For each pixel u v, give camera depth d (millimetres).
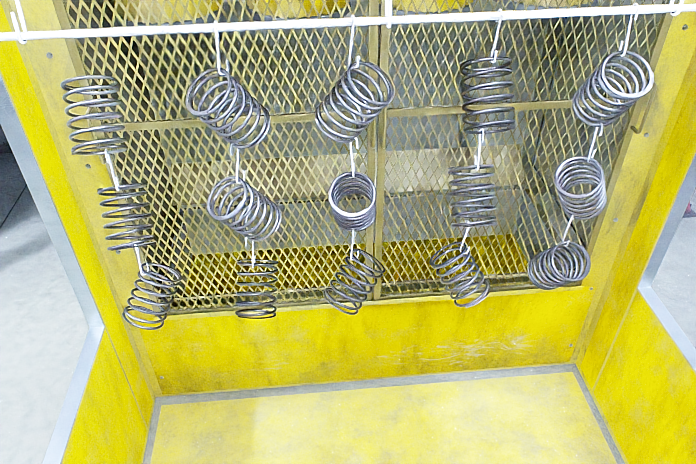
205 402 2147
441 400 2142
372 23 798
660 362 1699
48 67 1351
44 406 2144
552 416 2083
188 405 2138
